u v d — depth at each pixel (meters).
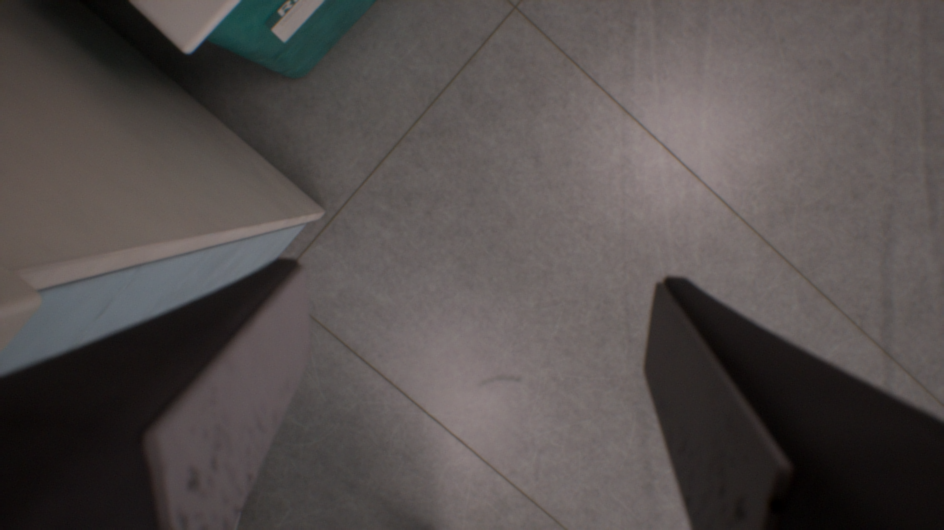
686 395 0.085
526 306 1.192
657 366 0.100
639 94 1.164
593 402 1.216
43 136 0.471
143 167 0.583
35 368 0.067
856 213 1.205
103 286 0.426
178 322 0.080
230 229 0.622
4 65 0.539
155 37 1.115
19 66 0.565
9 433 0.056
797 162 1.190
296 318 0.101
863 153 1.194
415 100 1.146
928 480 0.055
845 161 1.194
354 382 1.190
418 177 1.159
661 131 1.172
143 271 0.477
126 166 0.551
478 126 1.156
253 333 0.083
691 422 0.083
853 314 1.224
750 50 1.166
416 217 1.166
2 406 0.060
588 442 1.223
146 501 0.060
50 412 0.060
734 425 0.069
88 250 0.375
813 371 0.073
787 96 1.177
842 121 1.187
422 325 1.186
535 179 1.170
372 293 1.176
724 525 0.070
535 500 1.229
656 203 1.185
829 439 0.060
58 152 0.466
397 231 1.167
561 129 1.163
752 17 1.160
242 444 0.081
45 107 0.526
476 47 1.142
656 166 1.178
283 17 0.803
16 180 0.382
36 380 0.065
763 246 1.202
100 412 0.060
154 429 0.060
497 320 1.192
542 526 1.235
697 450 0.080
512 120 1.158
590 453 1.225
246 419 0.082
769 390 0.069
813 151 1.190
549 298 1.193
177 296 0.638
